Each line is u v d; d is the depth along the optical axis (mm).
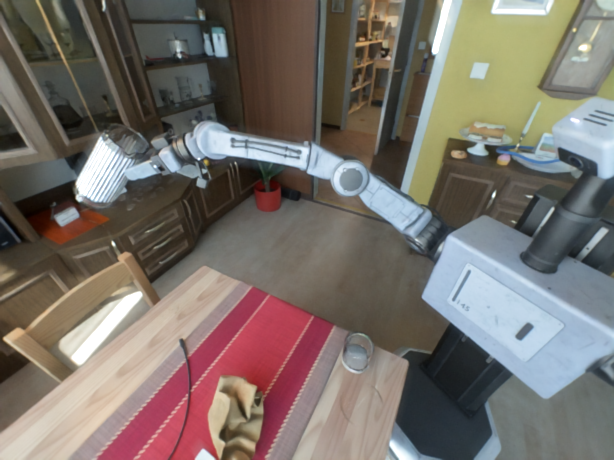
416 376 1171
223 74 2363
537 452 1178
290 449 560
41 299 1355
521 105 1679
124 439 566
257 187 2603
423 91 3543
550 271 553
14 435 566
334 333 770
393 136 4258
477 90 1735
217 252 2112
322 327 785
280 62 2129
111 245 1486
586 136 379
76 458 539
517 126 1744
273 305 840
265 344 740
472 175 1626
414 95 3613
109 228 1500
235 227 2370
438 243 722
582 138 383
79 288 752
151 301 956
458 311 698
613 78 1450
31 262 1281
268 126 2501
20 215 1315
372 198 687
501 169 1535
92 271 1502
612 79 1454
